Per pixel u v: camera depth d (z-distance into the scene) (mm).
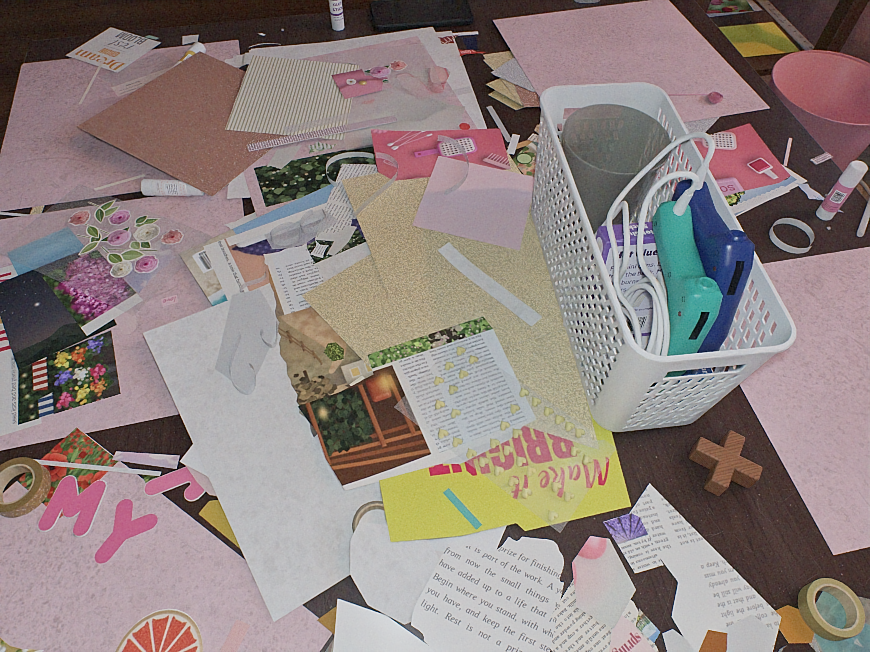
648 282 583
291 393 593
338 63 900
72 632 480
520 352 629
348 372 608
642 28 984
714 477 538
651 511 541
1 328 638
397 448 560
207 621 486
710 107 870
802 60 1278
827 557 522
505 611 494
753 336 518
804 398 608
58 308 652
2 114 1552
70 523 528
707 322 477
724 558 520
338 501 537
